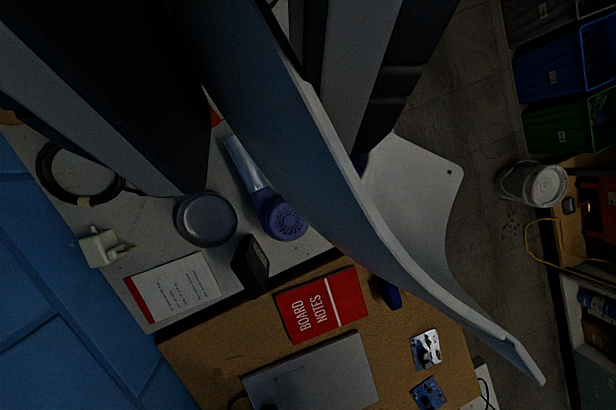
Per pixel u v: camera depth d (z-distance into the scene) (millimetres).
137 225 394
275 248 445
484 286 1650
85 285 364
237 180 411
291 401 482
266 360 471
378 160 140
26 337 271
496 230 1587
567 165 1439
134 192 373
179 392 447
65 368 293
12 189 325
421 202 149
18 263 295
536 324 1809
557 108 1276
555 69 1212
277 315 458
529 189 1293
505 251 1631
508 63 1395
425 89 1327
